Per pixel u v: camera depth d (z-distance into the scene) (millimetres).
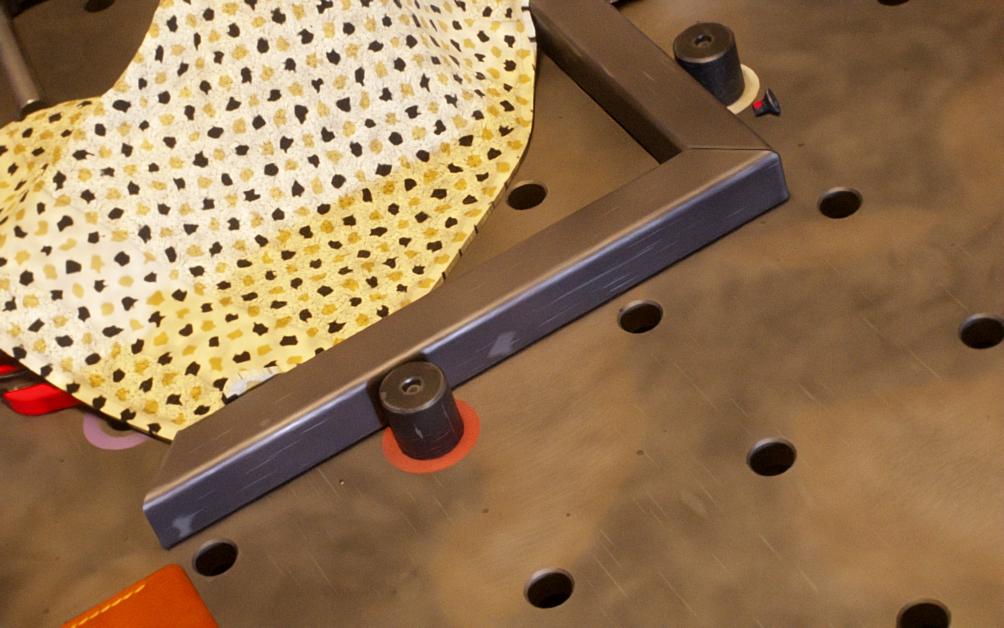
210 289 1002
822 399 896
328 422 925
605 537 874
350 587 887
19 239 999
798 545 848
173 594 888
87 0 1223
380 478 924
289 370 937
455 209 1022
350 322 981
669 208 951
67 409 997
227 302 997
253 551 912
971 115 990
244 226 1020
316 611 882
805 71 1037
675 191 956
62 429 989
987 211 946
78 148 1006
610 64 1026
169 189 1012
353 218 1026
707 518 868
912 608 819
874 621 816
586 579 861
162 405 973
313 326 981
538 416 927
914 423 876
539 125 1055
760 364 917
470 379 951
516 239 1004
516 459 913
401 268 1002
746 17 1075
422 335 932
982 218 944
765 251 962
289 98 1018
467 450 923
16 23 1223
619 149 1030
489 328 938
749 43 1061
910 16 1047
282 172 1025
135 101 1015
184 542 925
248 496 927
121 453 970
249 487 924
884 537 841
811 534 850
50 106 1161
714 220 964
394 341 934
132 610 887
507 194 1028
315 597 887
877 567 832
